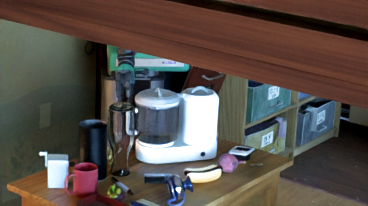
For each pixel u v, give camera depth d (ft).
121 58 11.269
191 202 9.862
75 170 9.770
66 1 2.399
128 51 11.351
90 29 2.369
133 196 9.944
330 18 1.897
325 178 16.724
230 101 15.785
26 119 13.865
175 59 2.218
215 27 2.123
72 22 2.403
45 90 14.062
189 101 10.821
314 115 17.604
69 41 14.249
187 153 10.948
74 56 14.423
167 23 2.208
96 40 2.364
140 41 2.273
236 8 2.146
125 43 2.305
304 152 17.981
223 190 10.217
